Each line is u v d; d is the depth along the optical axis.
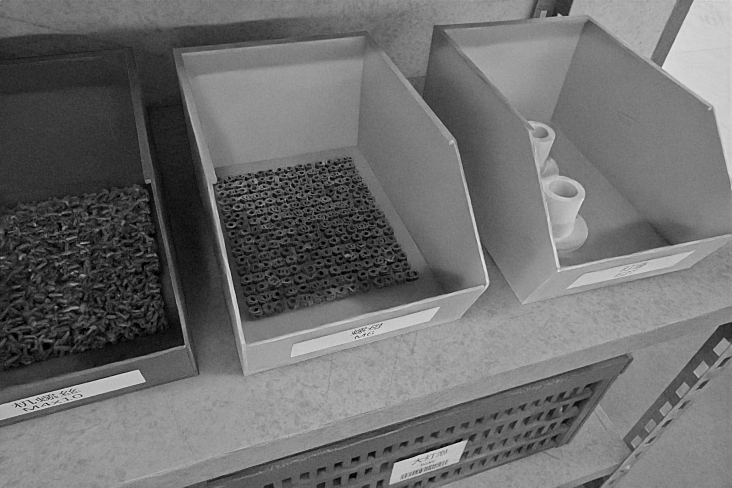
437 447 0.692
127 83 0.550
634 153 0.622
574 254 0.575
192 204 0.598
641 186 0.620
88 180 0.607
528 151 0.474
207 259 0.542
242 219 0.567
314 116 0.638
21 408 0.387
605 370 0.681
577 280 0.504
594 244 0.588
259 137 0.631
